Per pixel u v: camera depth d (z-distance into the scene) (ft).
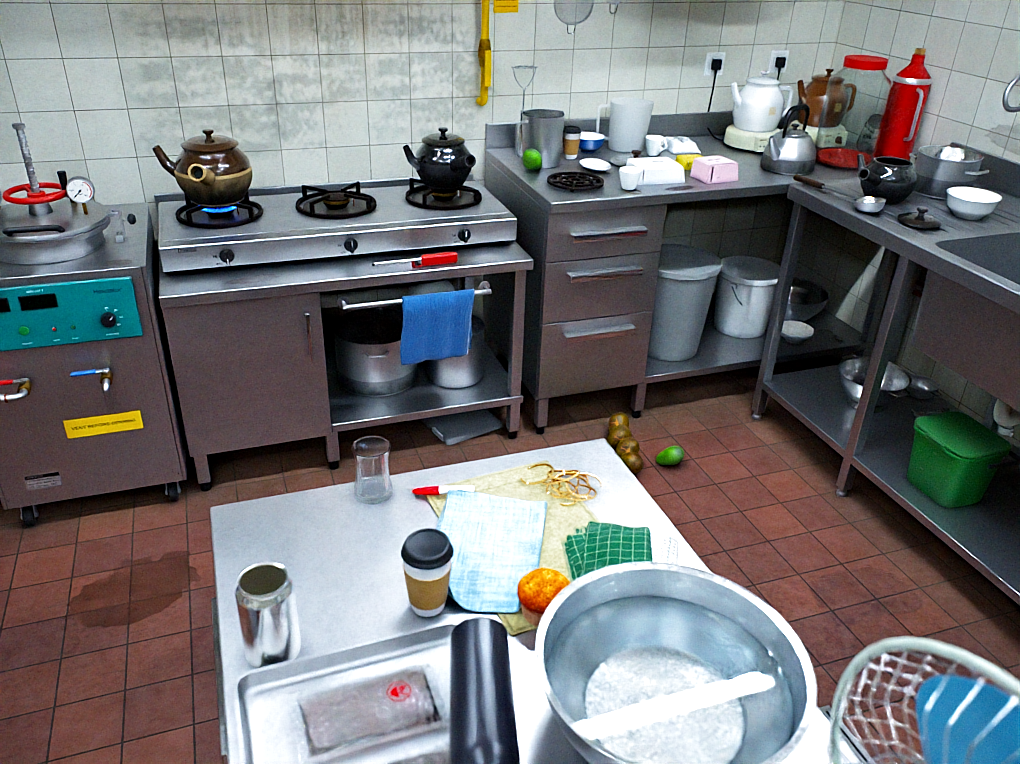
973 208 8.228
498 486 4.443
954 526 8.012
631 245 9.227
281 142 9.538
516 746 2.868
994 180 9.220
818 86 10.639
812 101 10.661
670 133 11.042
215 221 8.539
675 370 10.407
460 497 4.290
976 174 8.674
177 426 8.411
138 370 7.948
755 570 8.209
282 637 3.285
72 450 8.111
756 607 3.294
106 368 7.710
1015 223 8.335
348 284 8.284
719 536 8.628
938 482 8.222
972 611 7.838
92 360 7.760
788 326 11.306
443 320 8.577
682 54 10.637
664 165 9.282
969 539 7.855
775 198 12.168
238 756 3.037
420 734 3.130
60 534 8.341
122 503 8.780
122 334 7.697
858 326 11.565
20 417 7.794
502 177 9.888
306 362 8.601
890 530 8.807
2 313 7.274
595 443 4.838
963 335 7.521
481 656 3.075
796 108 9.569
